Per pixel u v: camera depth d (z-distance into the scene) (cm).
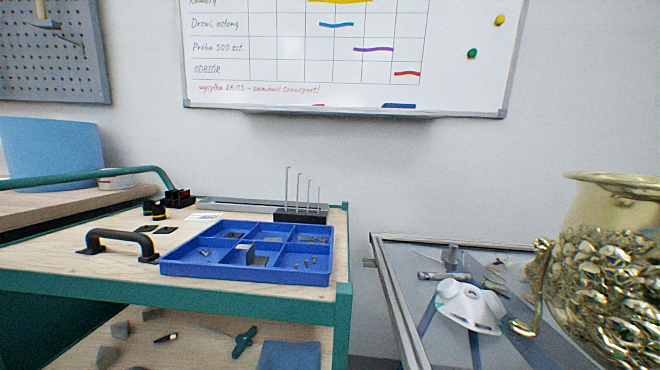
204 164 85.4
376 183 80.9
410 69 71.2
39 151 65.4
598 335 20.8
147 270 36.8
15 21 76.0
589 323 21.6
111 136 86.5
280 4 70.8
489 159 75.8
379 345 95.1
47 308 62.3
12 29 76.7
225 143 83.0
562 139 72.5
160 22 76.3
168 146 85.3
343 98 74.8
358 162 80.0
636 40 65.3
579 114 70.6
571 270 24.0
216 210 69.8
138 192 79.4
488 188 77.7
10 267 35.9
